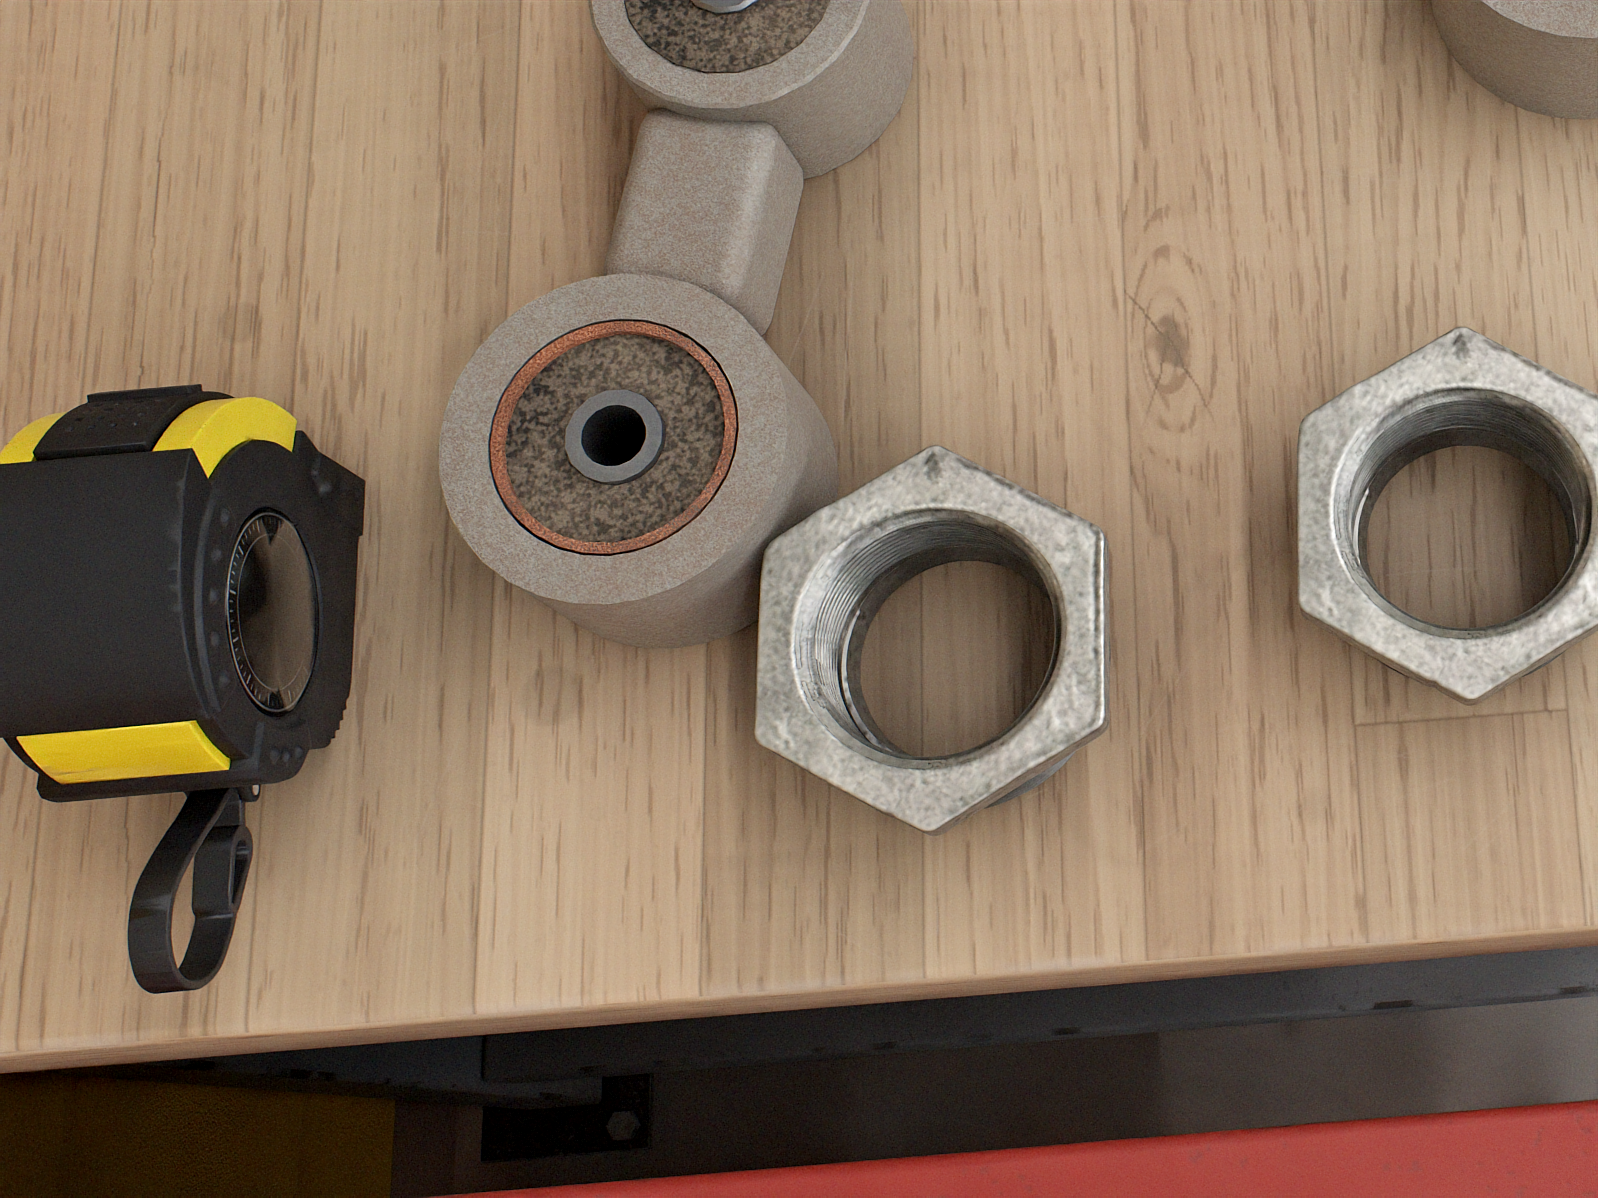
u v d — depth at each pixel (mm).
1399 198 525
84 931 473
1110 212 523
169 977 440
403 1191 1228
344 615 487
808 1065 1331
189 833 453
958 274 518
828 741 456
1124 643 495
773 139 492
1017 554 483
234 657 441
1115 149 527
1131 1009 1169
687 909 477
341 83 528
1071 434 508
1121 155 527
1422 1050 1340
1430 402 481
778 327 513
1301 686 493
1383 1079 1335
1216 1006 1171
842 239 519
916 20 535
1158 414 509
